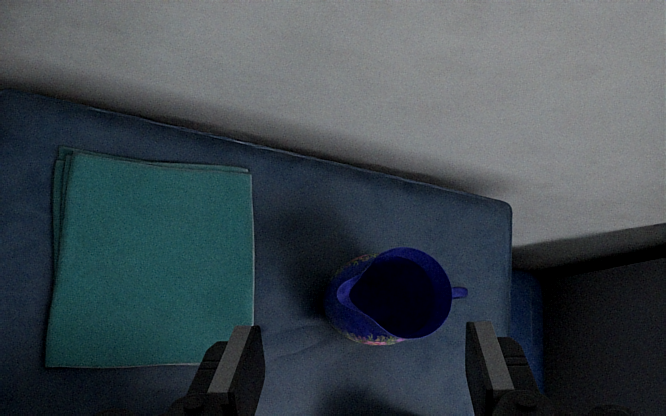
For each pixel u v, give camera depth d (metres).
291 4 0.493
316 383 0.649
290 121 0.706
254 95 0.652
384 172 0.834
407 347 0.700
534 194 0.862
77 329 0.573
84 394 0.565
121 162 0.631
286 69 0.594
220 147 0.686
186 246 0.635
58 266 0.581
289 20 0.515
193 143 0.676
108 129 0.644
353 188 0.732
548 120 0.644
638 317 1.027
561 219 0.959
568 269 1.273
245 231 0.660
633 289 1.051
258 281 0.659
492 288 0.765
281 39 0.544
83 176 0.614
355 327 0.595
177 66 0.607
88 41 0.576
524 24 0.489
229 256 0.647
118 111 0.722
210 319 0.619
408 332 0.640
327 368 0.658
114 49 0.586
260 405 0.622
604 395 1.050
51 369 0.561
